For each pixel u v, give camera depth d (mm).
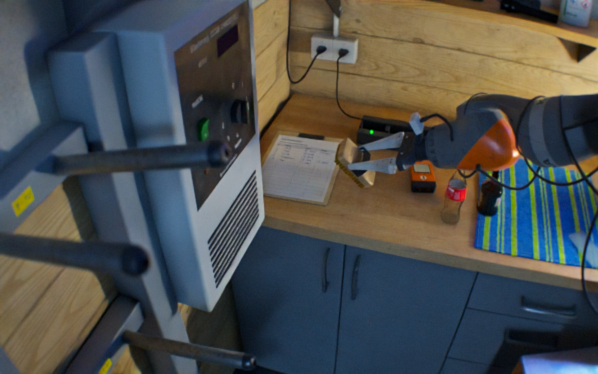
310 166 1411
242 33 897
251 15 919
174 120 730
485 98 974
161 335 975
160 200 841
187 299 999
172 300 994
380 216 1248
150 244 874
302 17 1596
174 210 843
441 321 1320
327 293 1395
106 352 816
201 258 914
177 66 703
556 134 797
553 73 1410
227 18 824
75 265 417
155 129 747
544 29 1149
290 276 1402
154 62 673
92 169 589
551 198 1289
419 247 1158
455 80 1551
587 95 795
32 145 629
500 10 1205
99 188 752
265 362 1745
